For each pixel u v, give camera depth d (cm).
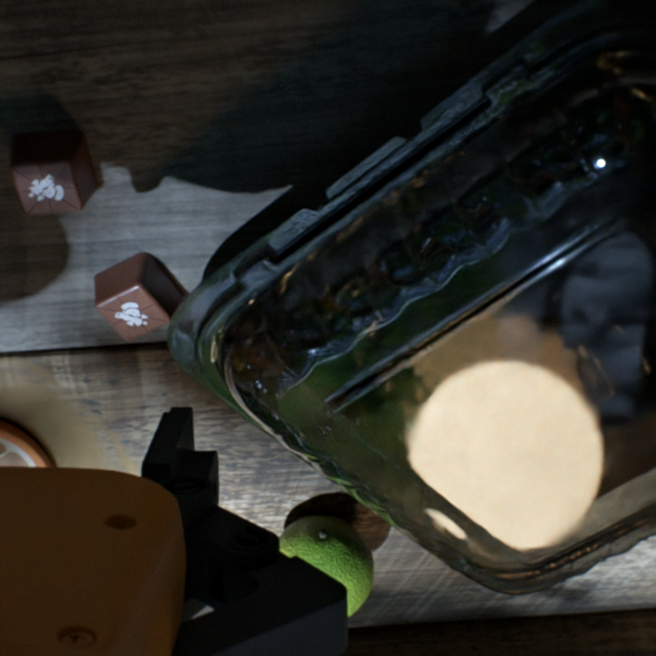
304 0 35.5
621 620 58.5
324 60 36.9
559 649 57.4
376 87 37.6
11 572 16.7
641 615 58.6
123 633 15.8
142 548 17.9
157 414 48.1
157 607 17.3
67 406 47.7
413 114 38.3
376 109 38.2
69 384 46.8
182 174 39.8
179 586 19.0
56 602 16.0
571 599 57.7
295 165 39.7
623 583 56.9
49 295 43.5
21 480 19.9
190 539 22.4
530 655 57.3
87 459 49.9
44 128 38.5
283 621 19.3
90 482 19.9
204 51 36.6
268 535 22.0
